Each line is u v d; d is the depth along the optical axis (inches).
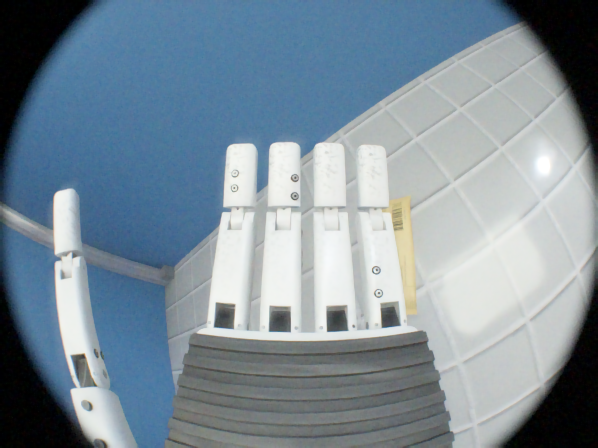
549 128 7.17
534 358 5.20
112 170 14.18
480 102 10.90
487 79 10.70
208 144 15.71
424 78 14.22
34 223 13.06
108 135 11.90
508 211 8.66
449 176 11.39
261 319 3.10
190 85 11.76
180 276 25.51
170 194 18.23
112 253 21.74
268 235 3.73
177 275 26.09
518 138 8.81
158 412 16.13
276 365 2.16
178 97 12.10
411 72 14.21
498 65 10.09
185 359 2.11
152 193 17.46
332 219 3.94
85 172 13.07
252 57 11.53
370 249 3.60
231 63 11.47
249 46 10.88
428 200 11.83
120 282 22.24
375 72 13.97
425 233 11.41
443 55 12.92
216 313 3.16
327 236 3.71
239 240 3.67
